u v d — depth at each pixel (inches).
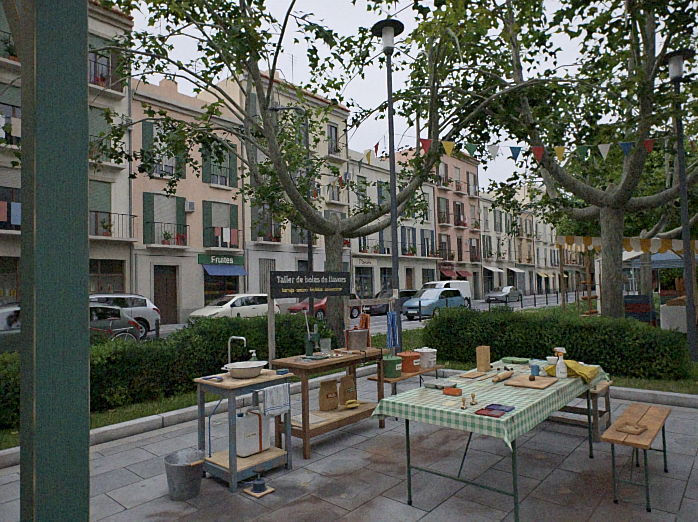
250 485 132.62
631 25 262.77
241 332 256.13
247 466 132.37
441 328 315.68
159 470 145.86
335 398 178.34
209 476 140.00
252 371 138.65
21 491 21.48
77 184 22.19
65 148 21.88
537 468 139.01
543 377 132.63
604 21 240.44
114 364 205.68
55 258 21.33
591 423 146.29
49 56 21.56
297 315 298.96
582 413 180.18
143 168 369.51
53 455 20.88
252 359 154.27
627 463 140.76
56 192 21.50
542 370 146.73
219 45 395.33
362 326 200.36
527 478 132.07
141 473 143.82
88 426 22.04
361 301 202.14
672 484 125.53
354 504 119.09
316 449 160.99
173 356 228.35
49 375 20.92
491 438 167.39
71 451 21.43
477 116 406.19
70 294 21.73
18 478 142.57
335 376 272.24
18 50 25.16
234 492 128.27
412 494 123.94
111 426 180.06
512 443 100.54
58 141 21.67
